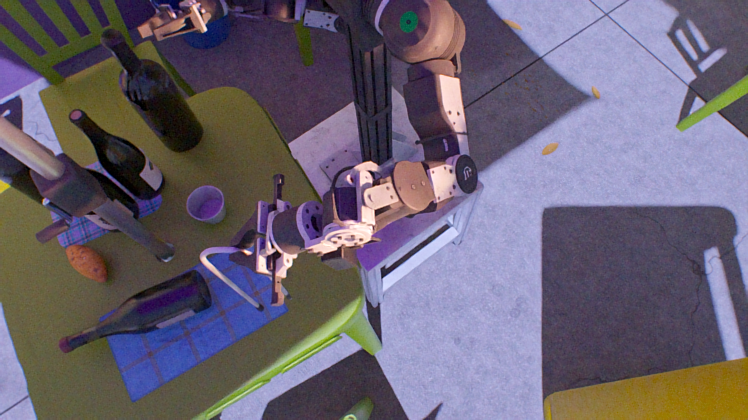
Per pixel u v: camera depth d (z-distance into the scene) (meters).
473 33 2.233
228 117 1.272
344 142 1.510
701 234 1.877
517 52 2.191
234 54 2.219
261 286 1.112
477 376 1.713
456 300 1.808
